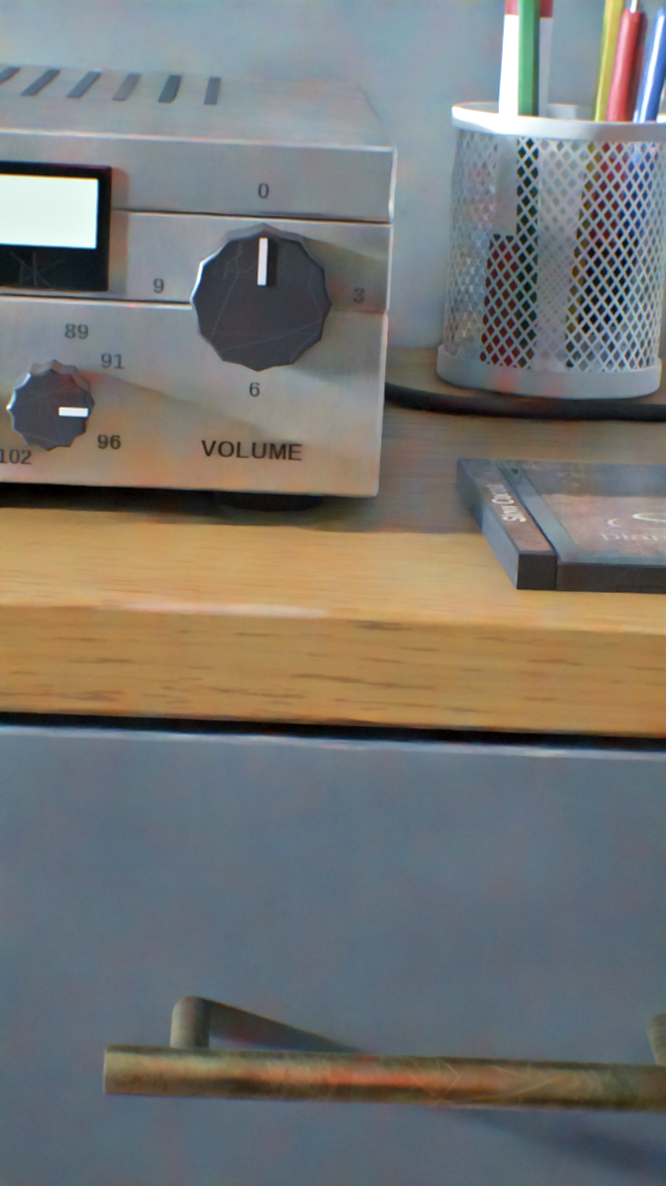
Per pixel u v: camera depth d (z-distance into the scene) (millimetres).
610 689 701
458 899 713
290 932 713
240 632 695
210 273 749
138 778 703
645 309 1058
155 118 810
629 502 790
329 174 763
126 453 780
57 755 701
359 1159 729
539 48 987
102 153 760
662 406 974
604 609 709
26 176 760
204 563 735
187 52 1091
